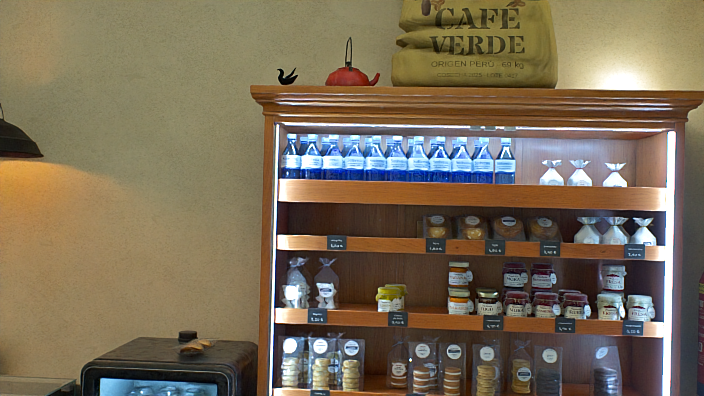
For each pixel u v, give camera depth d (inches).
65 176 100.67
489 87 82.24
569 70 95.65
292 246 84.85
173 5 99.82
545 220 86.52
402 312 83.54
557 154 94.90
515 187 82.99
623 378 93.90
